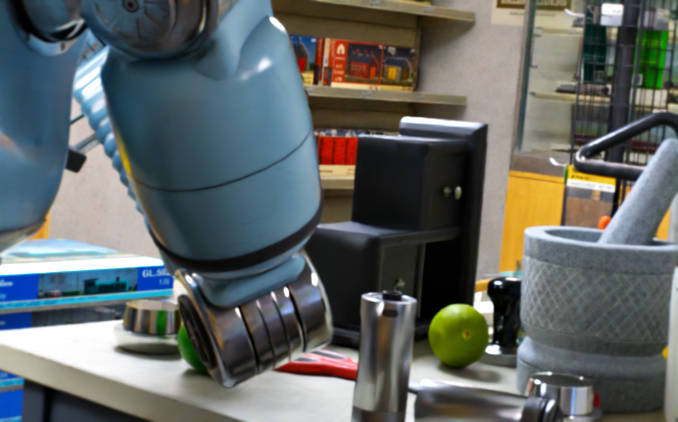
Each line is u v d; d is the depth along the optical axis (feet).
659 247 4.406
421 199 5.310
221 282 3.279
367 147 5.405
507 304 4.976
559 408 3.810
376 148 5.386
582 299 4.365
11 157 2.925
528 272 4.517
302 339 3.445
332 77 19.393
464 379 4.695
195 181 3.001
